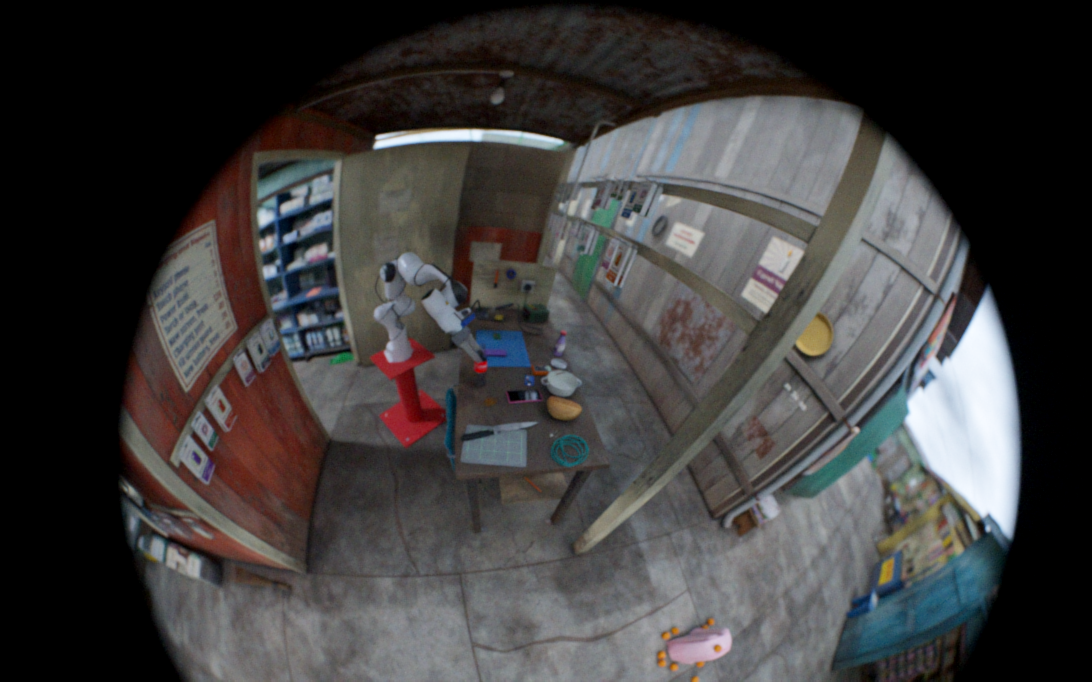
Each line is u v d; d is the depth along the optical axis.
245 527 0.479
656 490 0.892
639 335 2.846
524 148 1.206
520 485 1.391
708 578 1.662
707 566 1.724
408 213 1.114
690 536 1.854
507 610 1.246
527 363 1.289
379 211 0.964
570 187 1.193
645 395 2.806
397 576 1.158
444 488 1.569
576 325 3.429
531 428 1.040
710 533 1.920
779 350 0.404
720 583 1.655
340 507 1.238
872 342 0.651
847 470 2.150
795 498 2.614
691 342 2.096
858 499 3.638
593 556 1.579
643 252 0.744
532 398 1.132
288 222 0.645
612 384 2.746
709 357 1.922
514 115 0.712
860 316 0.678
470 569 1.326
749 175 0.912
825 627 1.502
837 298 0.788
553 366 1.317
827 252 0.211
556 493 1.422
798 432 1.256
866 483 4.677
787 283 0.324
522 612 1.261
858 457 1.894
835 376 0.949
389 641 0.920
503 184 1.503
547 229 1.873
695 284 0.570
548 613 1.294
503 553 1.441
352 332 1.660
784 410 1.346
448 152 0.827
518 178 1.482
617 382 2.802
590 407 2.414
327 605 0.871
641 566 1.612
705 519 1.995
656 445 2.359
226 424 0.372
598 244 3.450
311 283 1.315
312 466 1.180
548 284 1.557
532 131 0.980
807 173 0.470
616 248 0.847
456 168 0.978
